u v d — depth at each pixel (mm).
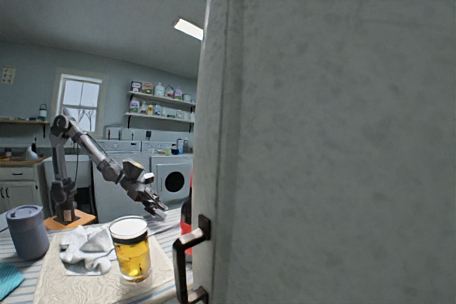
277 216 84
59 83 1439
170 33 1507
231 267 110
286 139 81
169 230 458
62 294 144
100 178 1436
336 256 57
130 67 2142
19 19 640
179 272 101
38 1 586
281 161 84
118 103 2092
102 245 282
